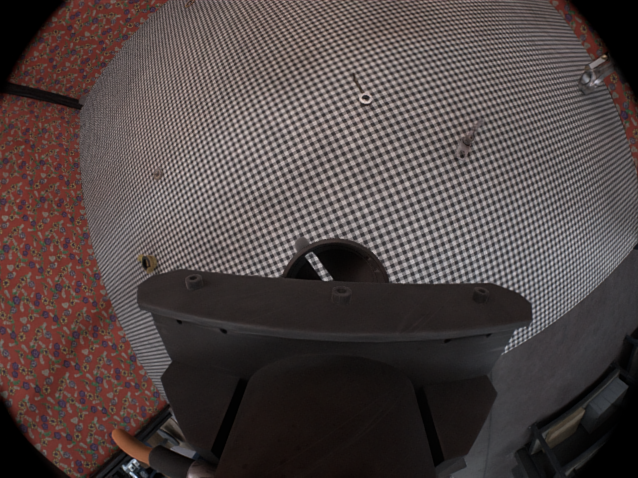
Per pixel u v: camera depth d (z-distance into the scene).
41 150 0.311
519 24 0.178
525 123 0.231
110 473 0.190
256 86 0.318
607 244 0.201
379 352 0.051
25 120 0.222
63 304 0.340
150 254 0.418
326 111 0.303
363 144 0.300
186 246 0.389
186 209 0.378
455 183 0.279
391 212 0.306
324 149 0.313
